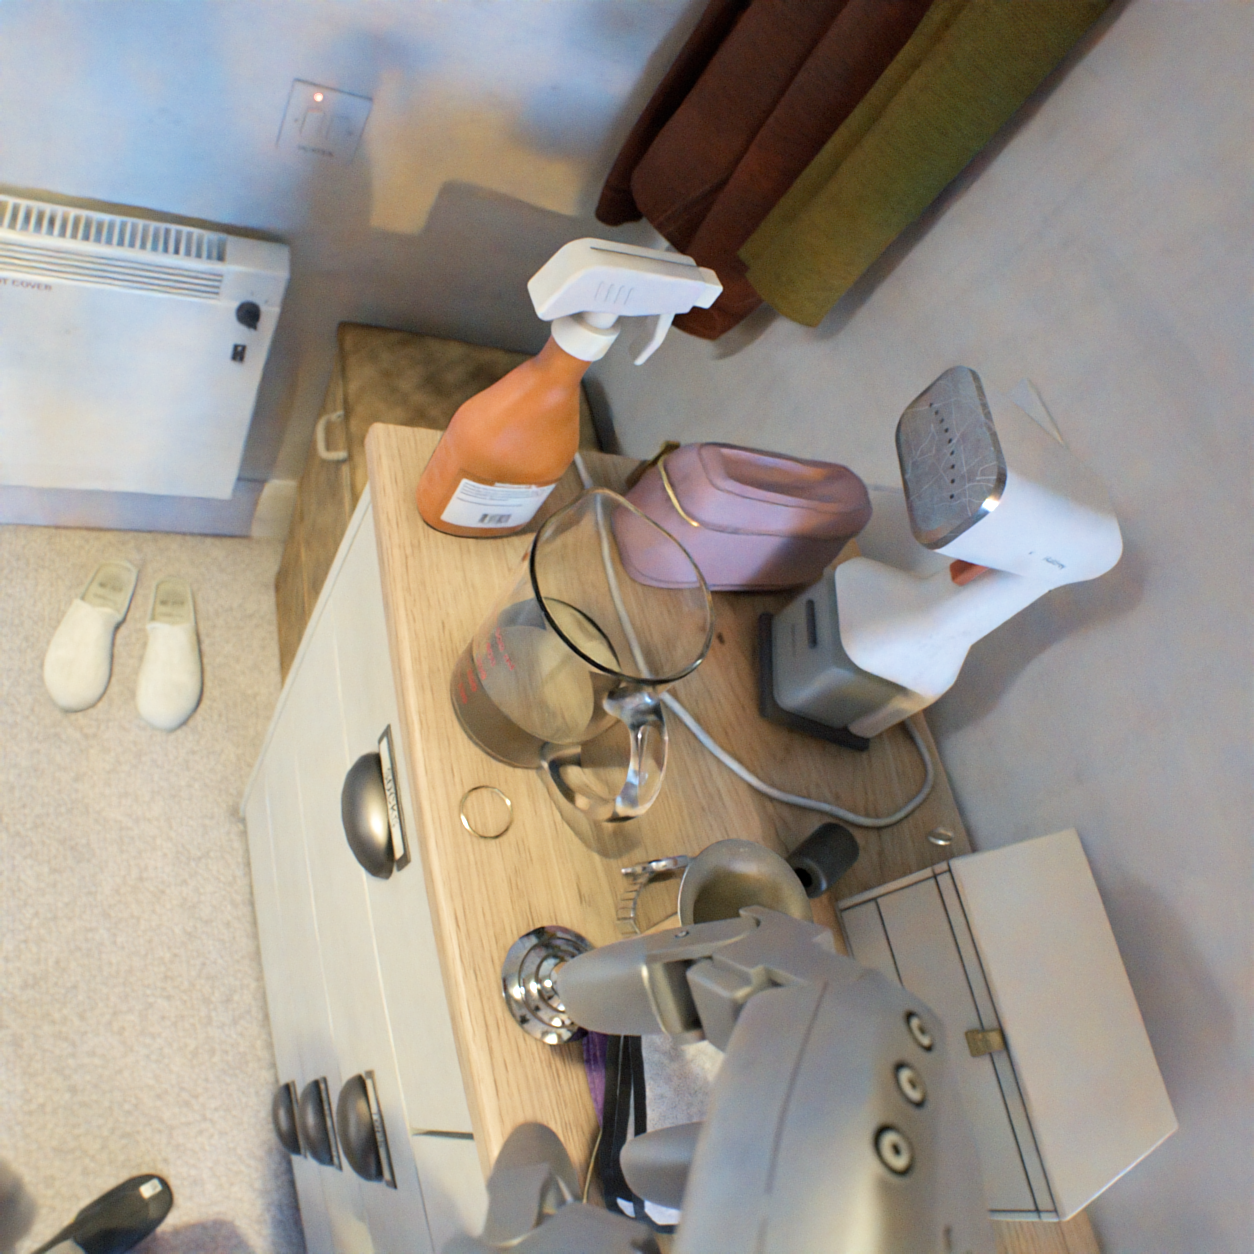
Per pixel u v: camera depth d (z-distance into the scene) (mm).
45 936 982
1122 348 584
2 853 998
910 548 763
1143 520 575
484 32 769
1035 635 653
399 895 538
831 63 681
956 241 711
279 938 934
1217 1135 501
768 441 927
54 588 1194
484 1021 422
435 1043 486
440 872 450
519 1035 427
